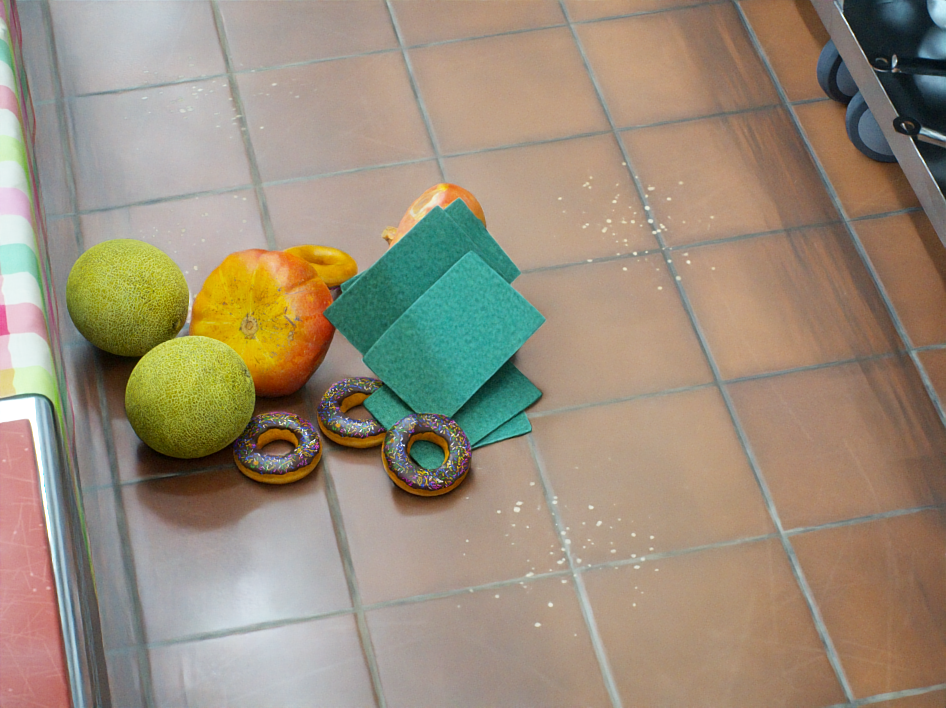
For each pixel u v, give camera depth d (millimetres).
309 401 3076
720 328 3154
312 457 2968
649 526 2910
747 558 2869
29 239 2029
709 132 3445
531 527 2913
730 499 2938
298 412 3063
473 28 3637
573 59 3576
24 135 2191
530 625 2804
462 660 2769
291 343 3006
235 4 3696
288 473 2954
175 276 3087
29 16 3687
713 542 2889
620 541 2893
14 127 2136
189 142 3458
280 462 2955
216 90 3543
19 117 2169
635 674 2748
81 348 3155
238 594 2848
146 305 3051
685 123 3461
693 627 2796
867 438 3005
